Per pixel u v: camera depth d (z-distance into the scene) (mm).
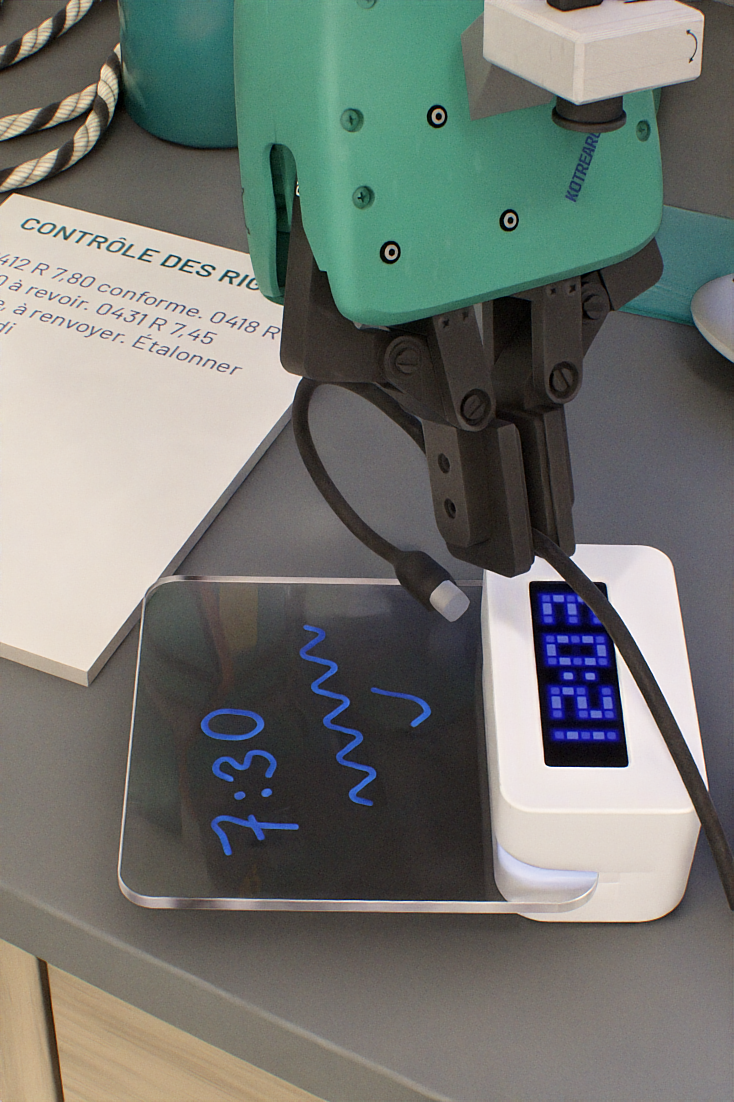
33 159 848
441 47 509
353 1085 549
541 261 541
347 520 646
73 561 666
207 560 677
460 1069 540
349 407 736
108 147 856
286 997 555
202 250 792
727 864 545
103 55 911
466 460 557
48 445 707
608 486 710
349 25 499
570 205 540
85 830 594
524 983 560
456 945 569
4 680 635
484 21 489
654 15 475
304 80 505
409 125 510
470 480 559
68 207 812
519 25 479
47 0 948
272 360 744
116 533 676
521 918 576
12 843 589
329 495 647
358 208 510
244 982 558
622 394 746
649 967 565
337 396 740
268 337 754
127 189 833
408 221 517
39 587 657
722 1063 543
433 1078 538
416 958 566
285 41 507
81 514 682
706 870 591
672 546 689
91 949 574
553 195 536
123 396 727
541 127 529
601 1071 540
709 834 544
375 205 512
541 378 559
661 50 476
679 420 737
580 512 700
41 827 594
